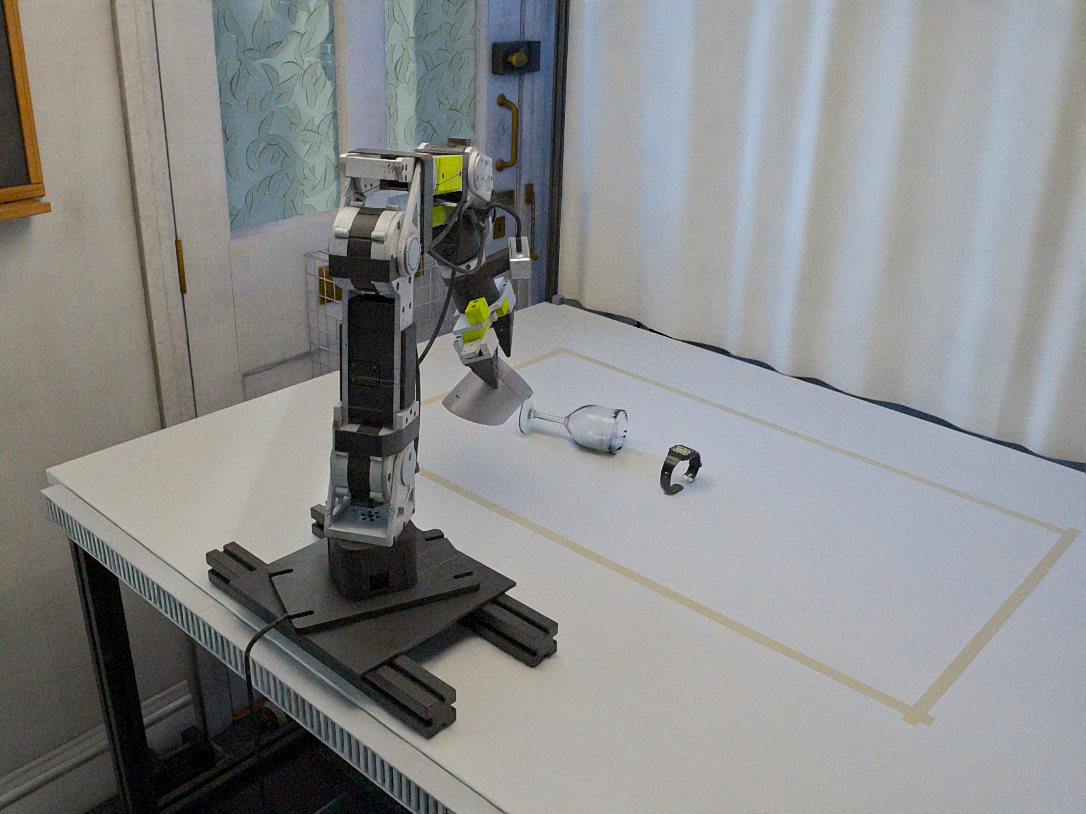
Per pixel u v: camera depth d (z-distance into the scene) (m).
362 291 1.063
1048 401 1.595
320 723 1.065
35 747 1.938
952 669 1.133
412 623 1.103
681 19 1.825
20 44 1.535
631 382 1.830
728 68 1.806
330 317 2.192
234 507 1.396
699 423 1.687
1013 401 1.637
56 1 1.570
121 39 1.650
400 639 1.077
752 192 1.837
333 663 1.089
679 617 1.207
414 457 1.125
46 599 1.867
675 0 1.825
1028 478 1.551
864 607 1.236
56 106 1.620
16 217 1.554
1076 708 1.078
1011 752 1.016
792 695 1.087
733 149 1.855
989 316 1.618
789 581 1.281
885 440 1.653
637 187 2.022
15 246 1.637
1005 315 1.599
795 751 1.011
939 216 1.642
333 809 2.090
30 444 1.757
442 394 1.755
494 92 2.365
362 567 1.104
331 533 1.108
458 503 1.428
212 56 1.803
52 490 1.424
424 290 2.384
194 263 1.901
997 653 1.161
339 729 1.036
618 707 1.062
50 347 1.734
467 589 1.153
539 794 0.950
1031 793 0.966
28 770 1.929
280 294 2.074
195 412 2.006
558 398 1.757
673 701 1.073
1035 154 1.499
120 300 1.808
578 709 1.058
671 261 1.990
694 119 1.864
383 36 2.077
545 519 1.397
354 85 2.059
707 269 1.959
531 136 2.486
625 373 1.866
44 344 1.724
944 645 1.172
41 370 1.733
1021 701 1.087
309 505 1.408
